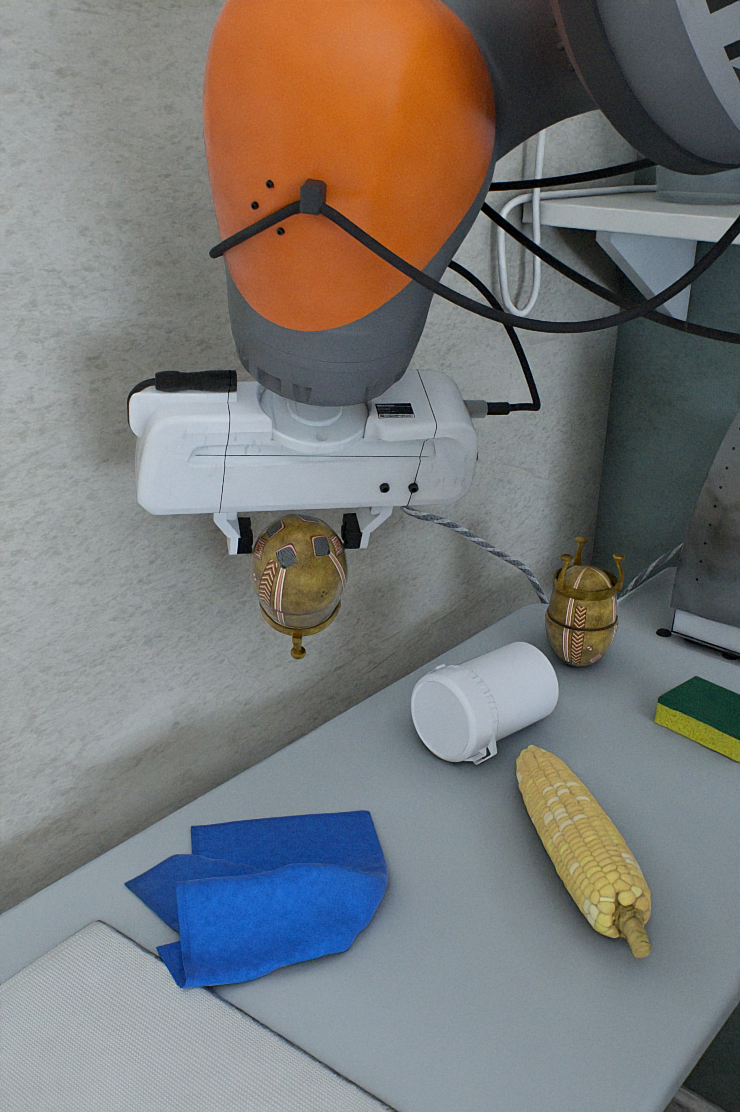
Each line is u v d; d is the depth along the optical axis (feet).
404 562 3.280
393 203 1.454
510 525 3.716
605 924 2.055
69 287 2.120
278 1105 1.737
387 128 1.370
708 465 3.846
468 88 1.443
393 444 2.022
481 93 1.484
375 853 2.314
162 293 2.298
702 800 2.542
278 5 1.353
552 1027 1.910
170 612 2.576
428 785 2.577
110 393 2.265
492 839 2.393
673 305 3.621
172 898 2.190
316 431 1.940
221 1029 1.877
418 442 2.031
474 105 1.465
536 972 2.030
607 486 4.145
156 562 2.497
